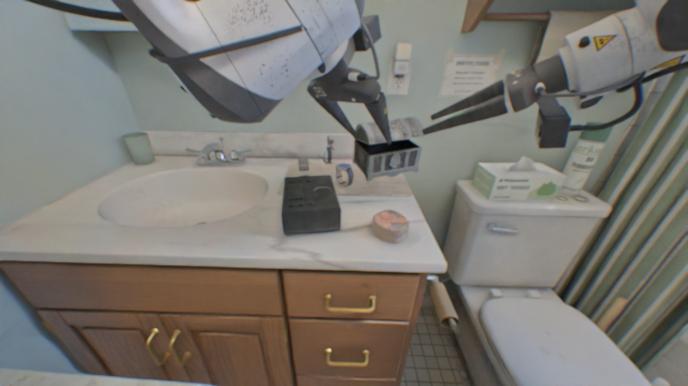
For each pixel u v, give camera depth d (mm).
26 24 605
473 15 694
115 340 654
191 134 928
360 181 768
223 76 197
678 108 740
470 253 914
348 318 590
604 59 310
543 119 382
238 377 723
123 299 574
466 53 796
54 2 196
